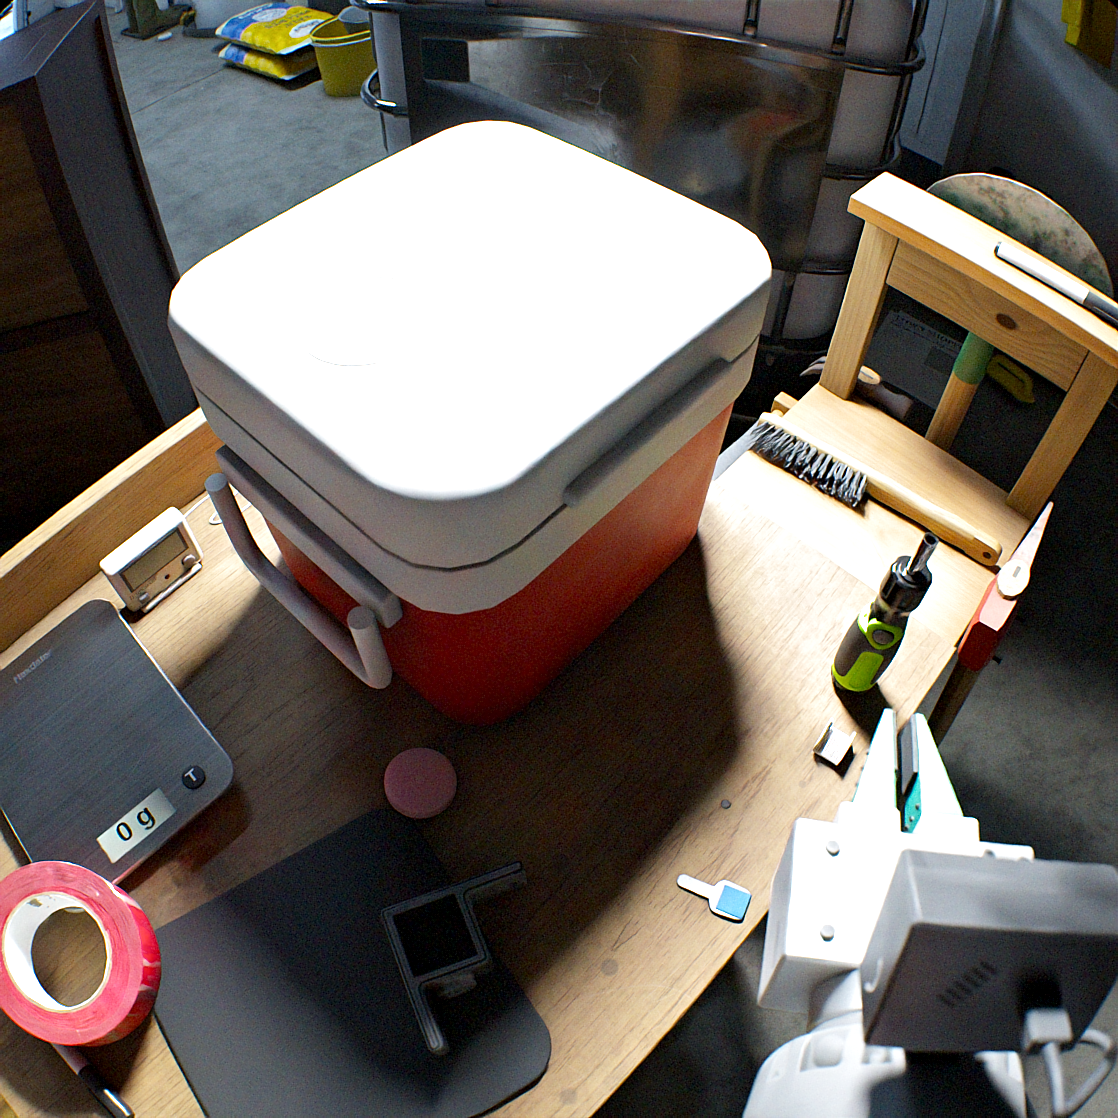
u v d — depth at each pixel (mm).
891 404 952
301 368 438
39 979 506
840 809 330
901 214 715
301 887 556
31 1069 465
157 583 675
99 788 574
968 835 316
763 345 1716
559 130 1421
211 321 461
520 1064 496
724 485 892
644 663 663
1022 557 771
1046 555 1844
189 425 701
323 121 2893
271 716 631
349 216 518
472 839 584
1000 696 1644
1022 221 703
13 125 982
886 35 1174
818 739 628
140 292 1470
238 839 577
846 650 613
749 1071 1260
